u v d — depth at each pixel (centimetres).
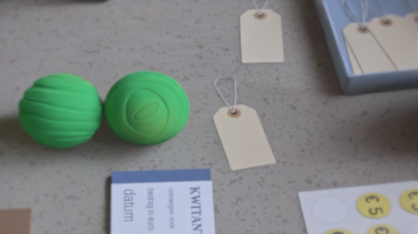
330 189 87.3
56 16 100.5
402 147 90.2
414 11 100.1
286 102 93.5
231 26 99.5
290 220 85.5
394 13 99.9
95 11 100.9
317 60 96.7
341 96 93.9
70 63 96.6
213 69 96.0
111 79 95.3
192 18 100.2
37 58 97.1
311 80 95.1
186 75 95.6
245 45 97.8
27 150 90.2
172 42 98.2
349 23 99.1
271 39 98.3
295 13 100.6
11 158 89.7
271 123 91.9
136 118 86.0
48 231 84.9
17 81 95.3
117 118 86.6
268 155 89.6
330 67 96.1
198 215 85.0
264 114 92.6
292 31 99.1
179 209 85.4
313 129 91.5
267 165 89.0
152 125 86.3
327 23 96.5
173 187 86.8
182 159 89.5
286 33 98.9
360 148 90.1
